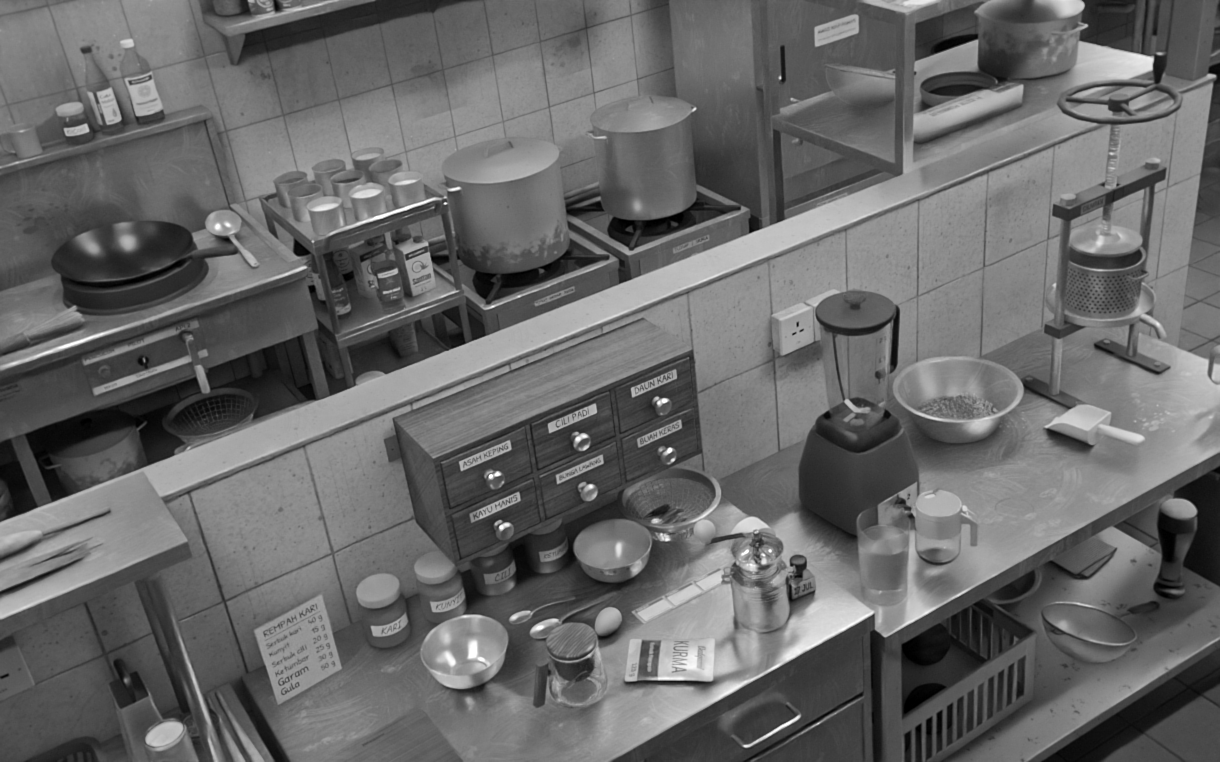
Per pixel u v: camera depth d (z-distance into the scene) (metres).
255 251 4.242
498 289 4.609
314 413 2.387
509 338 2.547
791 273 2.793
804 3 4.731
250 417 4.405
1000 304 3.200
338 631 2.510
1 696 2.169
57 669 2.243
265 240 4.280
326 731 2.292
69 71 4.201
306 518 2.386
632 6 5.186
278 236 4.771
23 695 2.229
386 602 2.405
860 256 2.883
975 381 3.046
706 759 2.320
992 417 2.840
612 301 2.632
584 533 2.572
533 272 4.816
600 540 2.597
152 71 4.330
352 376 4.745
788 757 2.456
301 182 4.371
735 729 2.332
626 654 2.370
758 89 4.808
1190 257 5.165
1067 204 2.797
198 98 4.438
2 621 1.894
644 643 2.367
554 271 4.784
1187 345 4.633
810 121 3.291
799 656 2.327
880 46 4.999
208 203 4.497
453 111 4.948
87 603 2.224
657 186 4.824
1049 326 2.954
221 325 4.035
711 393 2.804
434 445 2.304
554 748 2.200
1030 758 2.918
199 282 4.075
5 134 4.117
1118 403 2.997
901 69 2.890
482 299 4.578
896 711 2.572
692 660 2.314
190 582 2.311
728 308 2.736
